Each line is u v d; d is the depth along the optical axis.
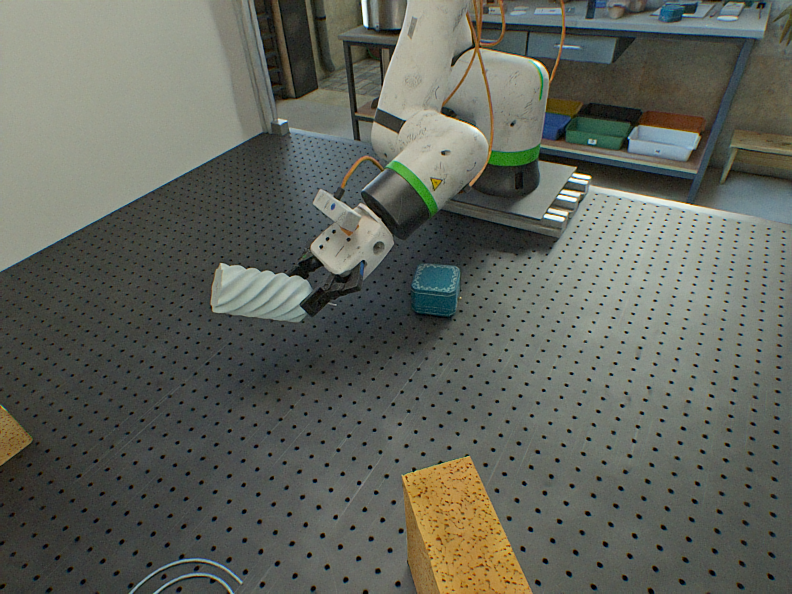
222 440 0.677
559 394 0.700
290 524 0.581
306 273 0.766
